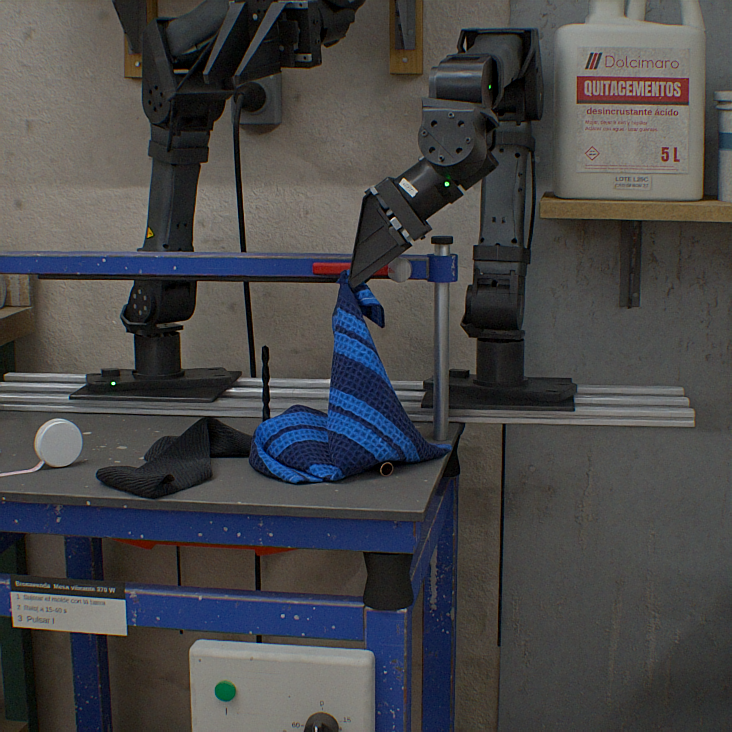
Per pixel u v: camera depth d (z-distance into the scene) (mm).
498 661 2096
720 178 1792
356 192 2000
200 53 1714
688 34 1725
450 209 1983
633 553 2027
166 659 2182
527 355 1999
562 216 1758
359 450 1488
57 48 2030
